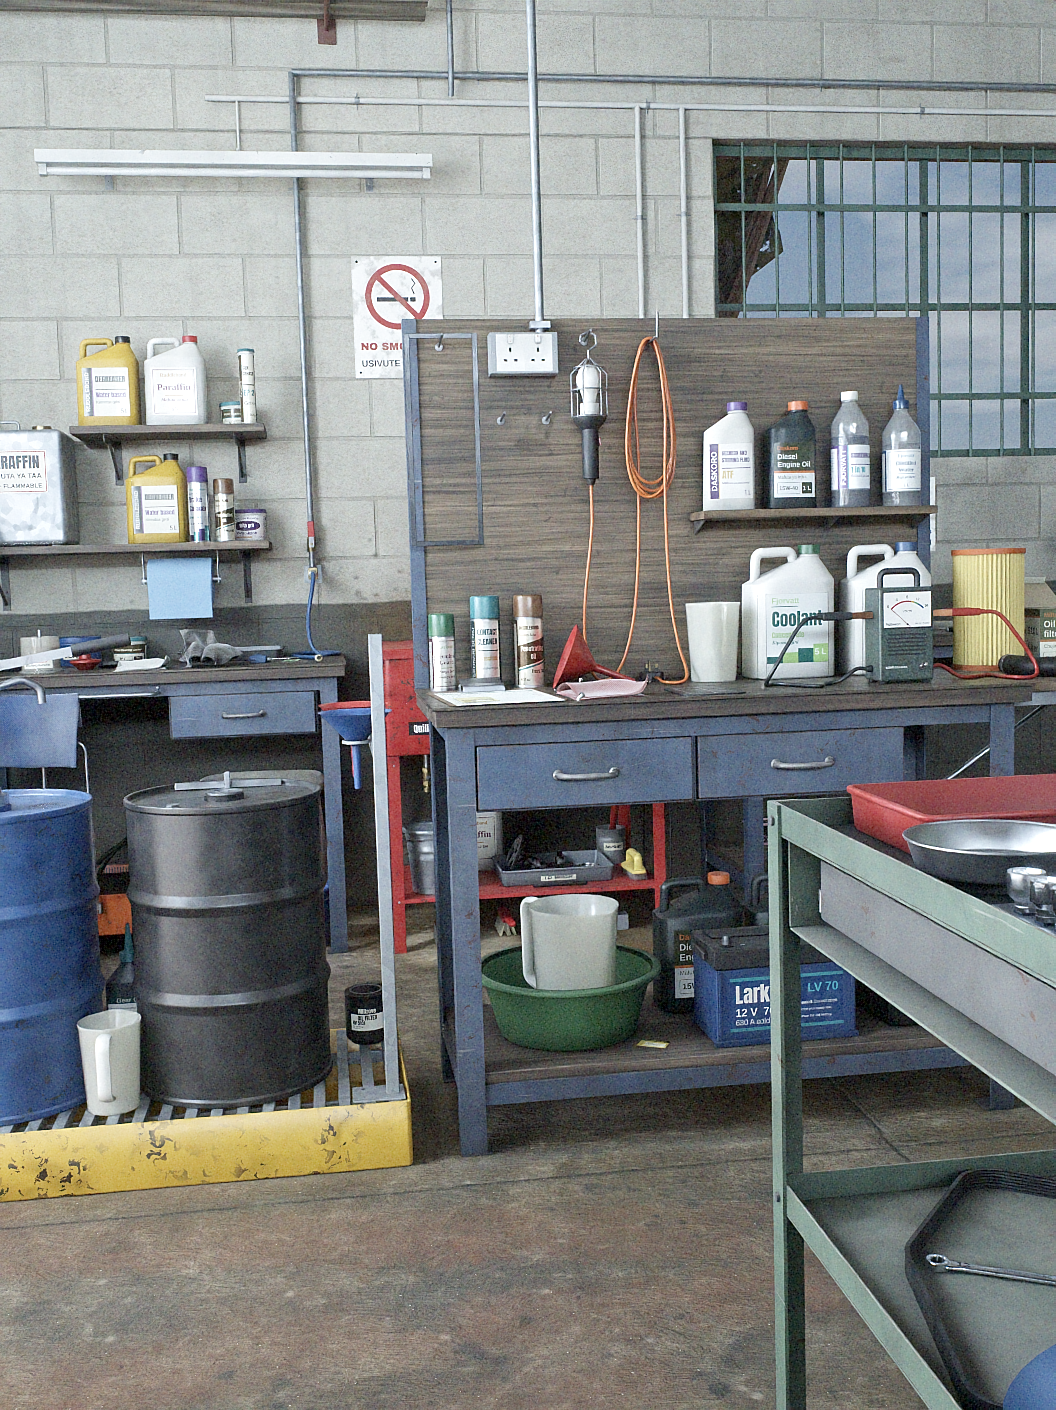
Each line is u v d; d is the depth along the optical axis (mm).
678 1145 2731
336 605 4732
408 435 2973
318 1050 2772
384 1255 2322
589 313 4772
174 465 4494
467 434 3041
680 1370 1961
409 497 3030
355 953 4216
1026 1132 2743
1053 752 5148
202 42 4523
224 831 2612
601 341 3066
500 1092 2710
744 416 3046
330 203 4622
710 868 4986
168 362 4413
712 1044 2835
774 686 2854
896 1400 1875
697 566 3138
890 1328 1186
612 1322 2092
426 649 3063
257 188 4584
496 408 3045
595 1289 2190
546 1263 2278
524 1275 2241
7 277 4497
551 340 3008
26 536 4326
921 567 3076
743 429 3036
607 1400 1895
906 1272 1314
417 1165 2675
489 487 3057
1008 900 1103
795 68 4805
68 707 3966
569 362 3059
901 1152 2667
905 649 2822
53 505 4329
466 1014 2683
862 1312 1249
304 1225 2439
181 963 2638
